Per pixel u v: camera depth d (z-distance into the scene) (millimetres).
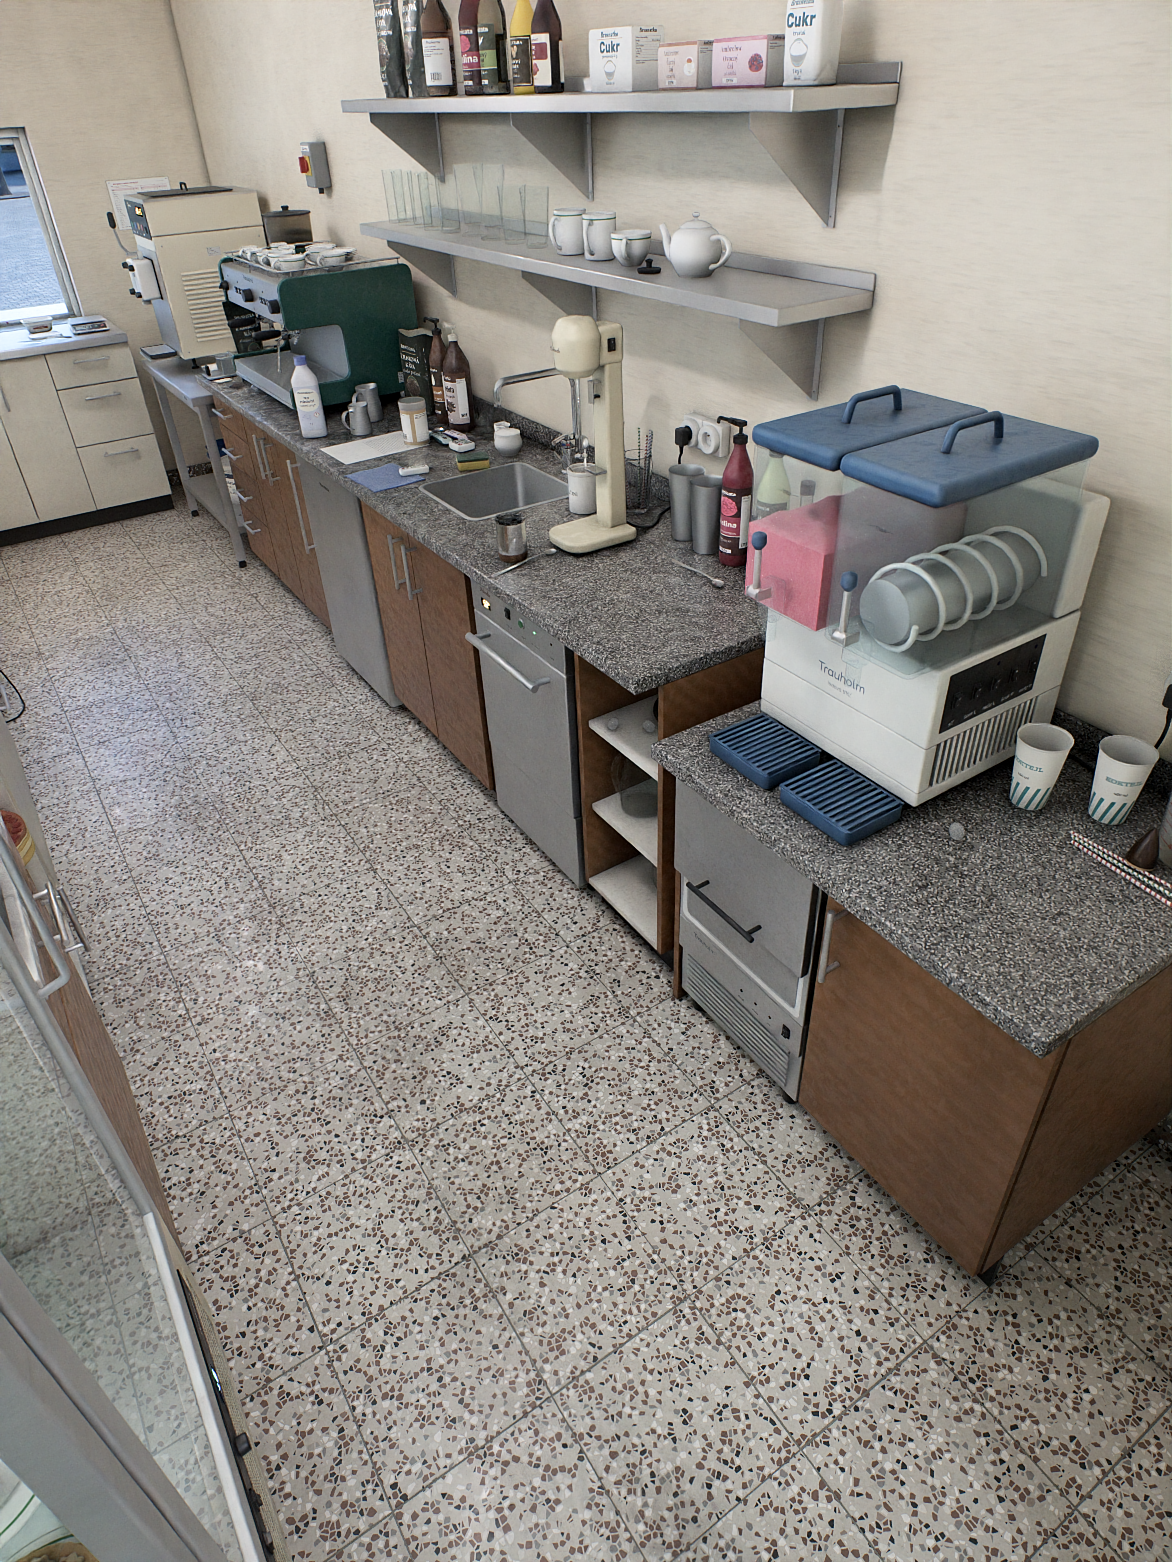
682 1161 2040
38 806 3155
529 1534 1526
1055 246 1571
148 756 3371
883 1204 1947
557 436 3038
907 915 1510
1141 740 1639
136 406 4992
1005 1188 1558
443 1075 2240
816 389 2095
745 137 2025
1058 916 1496
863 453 1440
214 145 4851
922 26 1629
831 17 1625
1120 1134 1815
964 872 1585
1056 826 1672
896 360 1902
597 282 2208
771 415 2241
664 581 2256
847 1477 1572
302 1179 2039
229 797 3157
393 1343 1766
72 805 3153
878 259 1857
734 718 1989
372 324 3385
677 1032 2316
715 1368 1712
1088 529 1560
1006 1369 1693
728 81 1817
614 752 2422
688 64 1883
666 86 1959
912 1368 1700
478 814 3035
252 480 4102
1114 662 1736
